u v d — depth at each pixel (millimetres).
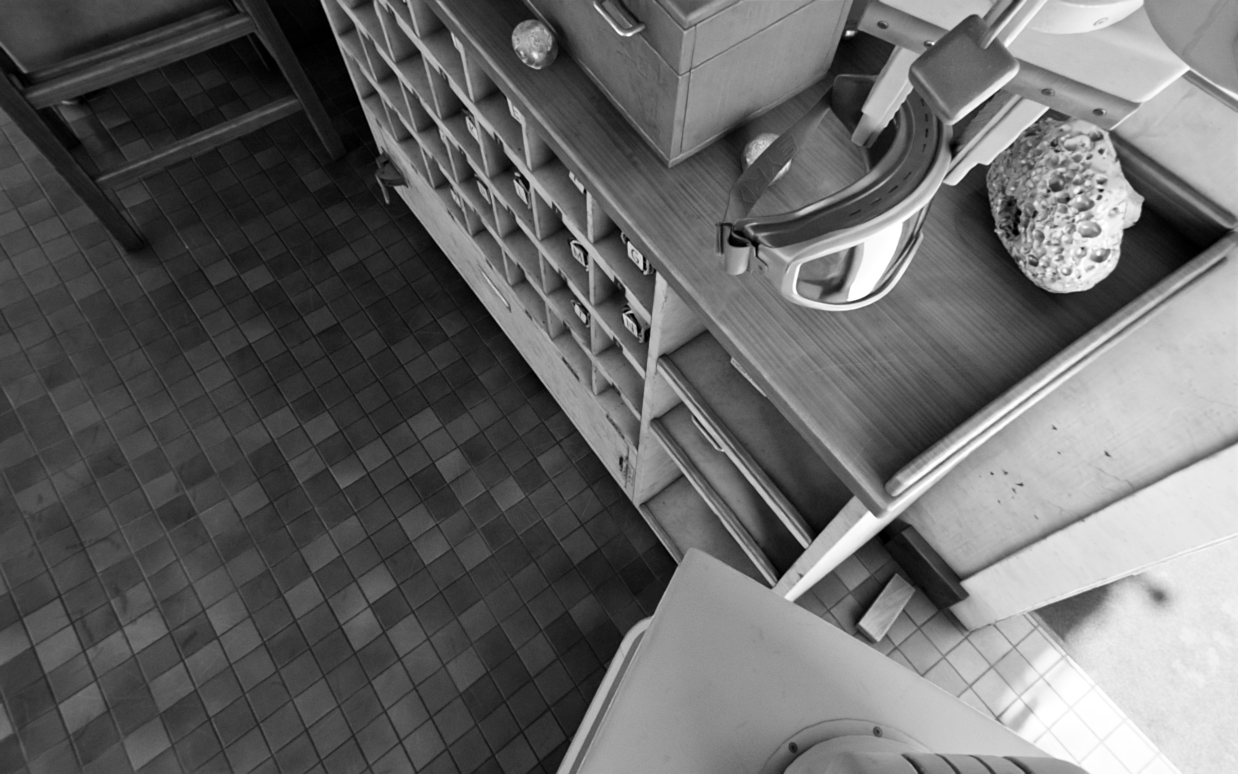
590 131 827
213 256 1863
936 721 589
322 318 1801
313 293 1828
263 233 1894
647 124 798
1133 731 1489
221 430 1684
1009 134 407
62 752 1442
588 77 859
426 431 1690
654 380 1041
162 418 1694
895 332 732
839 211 421
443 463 1660
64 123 1945
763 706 588
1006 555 1319
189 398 1713
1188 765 1472
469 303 1827
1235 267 776
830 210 422
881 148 517
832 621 1544
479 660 1500
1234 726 1501
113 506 1615
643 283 943
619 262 955
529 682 1486
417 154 1572
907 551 1530
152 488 1631
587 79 857
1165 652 1546
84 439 1673
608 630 1526
